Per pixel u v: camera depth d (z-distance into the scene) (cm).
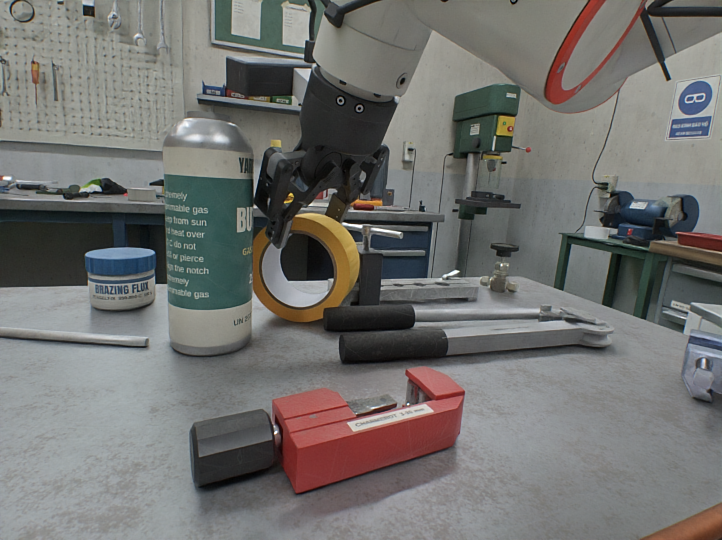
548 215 271.2
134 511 18.3
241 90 33.7
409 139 268.6
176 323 33.3
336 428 20.8
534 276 283.3
